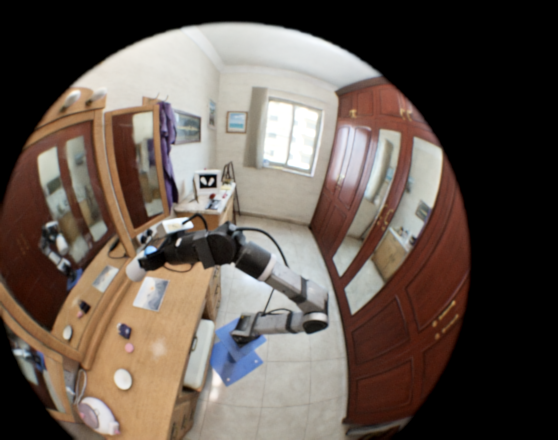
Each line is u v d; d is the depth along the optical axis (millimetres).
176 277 725
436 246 230
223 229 247
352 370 793
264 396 839
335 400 694
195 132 1128
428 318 229
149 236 893
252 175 2228
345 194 1373
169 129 646
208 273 757
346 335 1090
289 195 2356
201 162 1556
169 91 493
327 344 1136
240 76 951
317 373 939
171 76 381
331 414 592
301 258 2009
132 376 360
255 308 1444
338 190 1538
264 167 2074
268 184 2293
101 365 345
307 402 749
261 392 866
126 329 463
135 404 278
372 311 830
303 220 2636
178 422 373
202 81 734
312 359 1046
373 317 795
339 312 1388
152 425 230
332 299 1520
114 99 206
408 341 345
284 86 985
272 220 2727
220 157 2072
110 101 196
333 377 877
